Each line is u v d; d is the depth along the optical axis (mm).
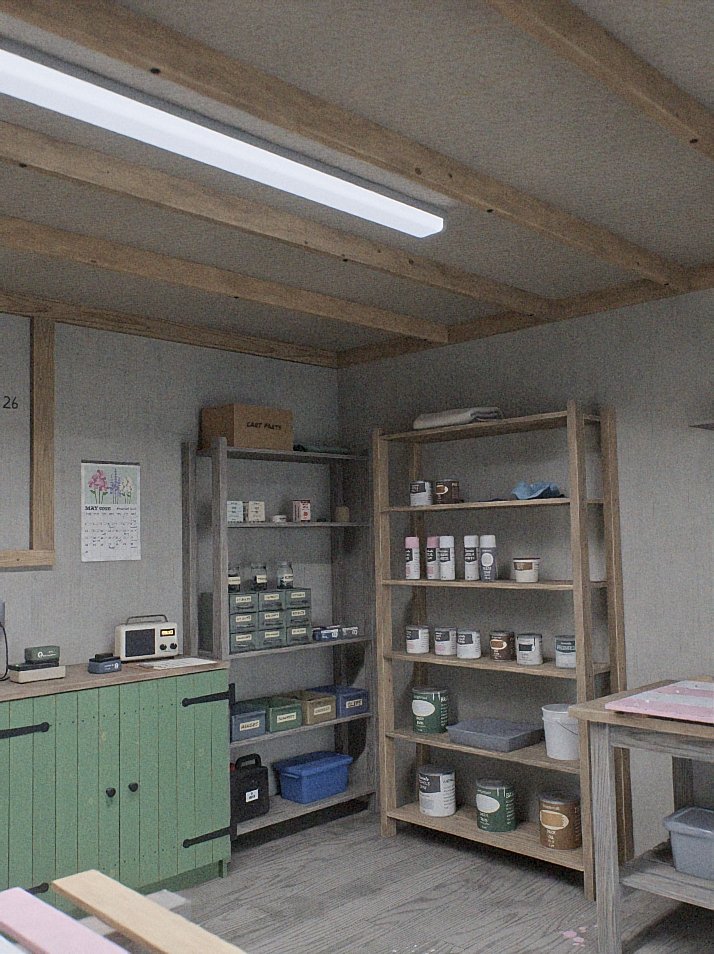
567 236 2775
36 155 2160
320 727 4586
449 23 1747
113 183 2309
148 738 3359
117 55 1677
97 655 3388
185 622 4008
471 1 1677
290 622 4147
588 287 3644
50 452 3587
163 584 3969
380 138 2169
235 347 4298
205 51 1800
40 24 1572
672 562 3446
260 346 4411
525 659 3611
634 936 2993
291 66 1894
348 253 2924
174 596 4006
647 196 2670
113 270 2997
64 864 3092
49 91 1850
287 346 4539
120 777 3265
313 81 1958
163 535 3985
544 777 3822
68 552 3655
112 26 1648
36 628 3538
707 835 2831
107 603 3767
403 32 1775
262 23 1734
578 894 3351
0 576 3448
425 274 3204
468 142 2278
